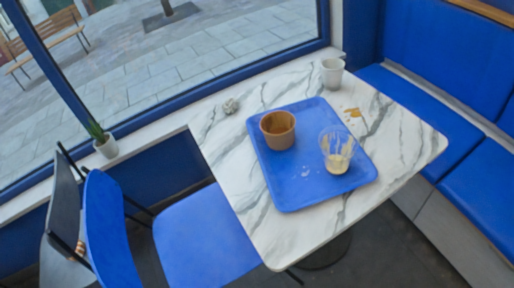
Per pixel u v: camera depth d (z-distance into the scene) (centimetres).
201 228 90.4
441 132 97.9
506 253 61.6
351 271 110.5
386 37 129.0
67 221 68.8
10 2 62.4
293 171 65.5
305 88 88.6
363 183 57.4
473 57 87.4
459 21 85.7
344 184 60.2
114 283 49.5
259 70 134.5
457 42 91.5
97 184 70.5
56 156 78.0
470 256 81.1
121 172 120.0
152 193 138.5
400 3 108.8
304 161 67.1
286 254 51.5
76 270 83.6
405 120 70.7
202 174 148.0
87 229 55.5
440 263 102.4
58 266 85.6
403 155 62.7
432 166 88.5
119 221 72.1
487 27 75.6
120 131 117.3
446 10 88.7
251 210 60.2
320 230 53.8
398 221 122.1
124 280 54.1
